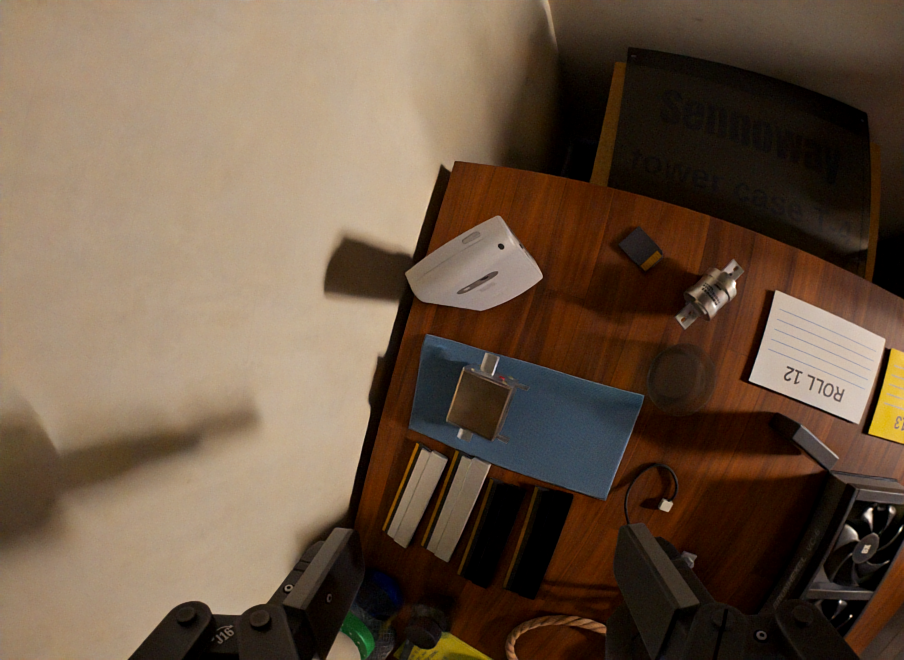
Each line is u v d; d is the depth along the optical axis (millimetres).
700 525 207
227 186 140
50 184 68
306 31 135
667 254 225
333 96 173
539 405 267
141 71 81
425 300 183
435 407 308
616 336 243
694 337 217
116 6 58
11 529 64
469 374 260
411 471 317
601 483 244
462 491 292
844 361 156
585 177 921
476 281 182
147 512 136
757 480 189
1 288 61
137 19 68
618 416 239
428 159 288
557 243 262
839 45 187
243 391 189
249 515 218
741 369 200
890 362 133
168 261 125
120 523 120
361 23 162
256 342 189
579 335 255
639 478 233
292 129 159
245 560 222
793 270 179
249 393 194
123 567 120
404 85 221
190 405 156
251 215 158
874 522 114
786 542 169
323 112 172
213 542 187
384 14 172
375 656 317
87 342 98
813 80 270
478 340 291
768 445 187
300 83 149
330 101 173
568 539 256
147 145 97
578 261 255
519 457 274
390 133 231
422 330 314
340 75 169
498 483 280
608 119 434
